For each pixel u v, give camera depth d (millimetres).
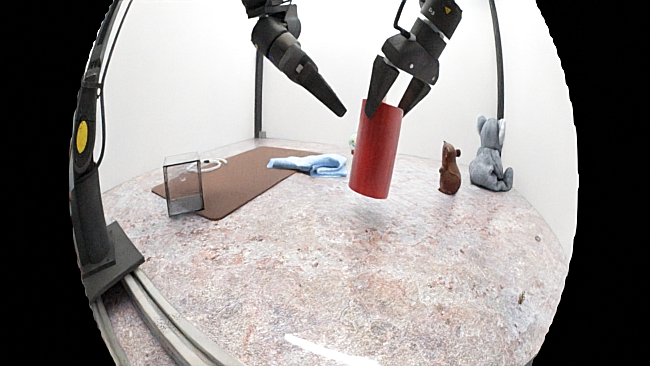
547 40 197
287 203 443
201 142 813
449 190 521
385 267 277
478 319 174
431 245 319
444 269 264
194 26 651
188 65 676
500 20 586
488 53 706
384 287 243
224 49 844
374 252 307
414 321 193
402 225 379
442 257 289
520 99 534
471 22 703
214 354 118
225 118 933
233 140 1007
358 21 895
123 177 465
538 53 312
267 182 533
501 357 114
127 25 340
